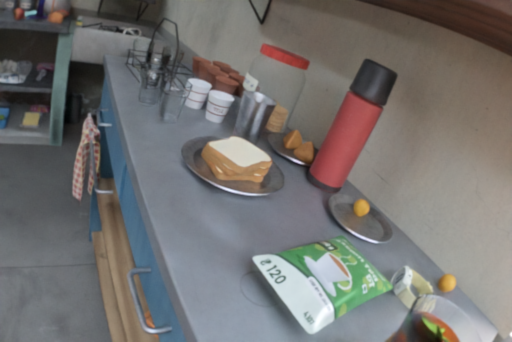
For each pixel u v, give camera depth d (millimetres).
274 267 333
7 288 953
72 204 1482
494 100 428
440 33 504
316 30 790
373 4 618
